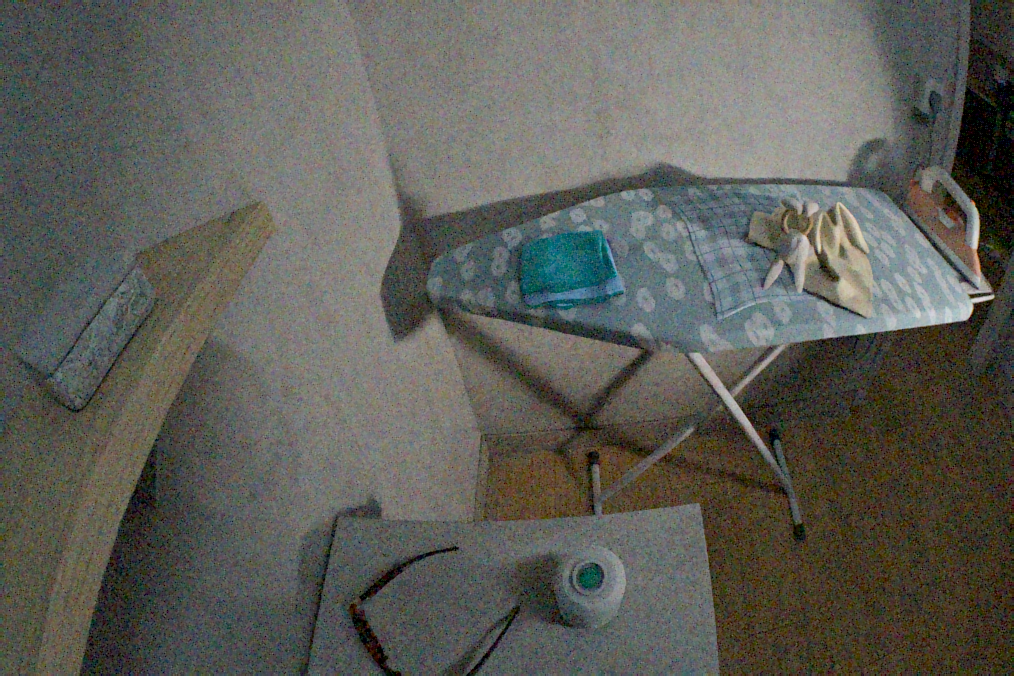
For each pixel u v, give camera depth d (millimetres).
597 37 650
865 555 908
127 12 202
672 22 607
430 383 999
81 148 194
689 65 657
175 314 142
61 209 183
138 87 240
